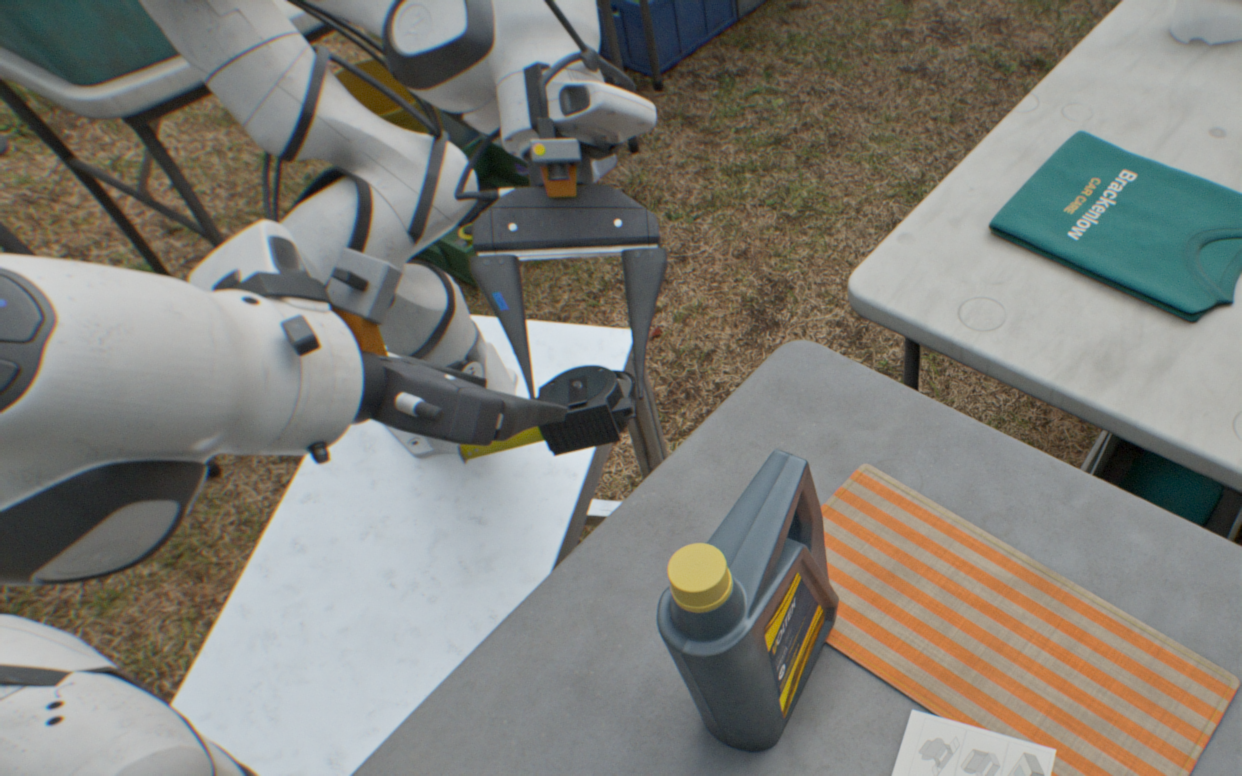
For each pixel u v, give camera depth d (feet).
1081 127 5.396
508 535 4.419
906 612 3.621
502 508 4.500
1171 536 3.876
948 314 4.541
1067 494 3.975
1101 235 4.814
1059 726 3.389
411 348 4.224
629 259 2.853
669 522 3.827
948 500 3.937
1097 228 4.843
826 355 4.365
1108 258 4.711
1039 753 3.326
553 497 4.545
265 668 4.008
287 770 3.771
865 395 4.240
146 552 1.789
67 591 6.346
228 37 3.459
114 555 1.739
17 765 2.463
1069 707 3.431
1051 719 3.403
